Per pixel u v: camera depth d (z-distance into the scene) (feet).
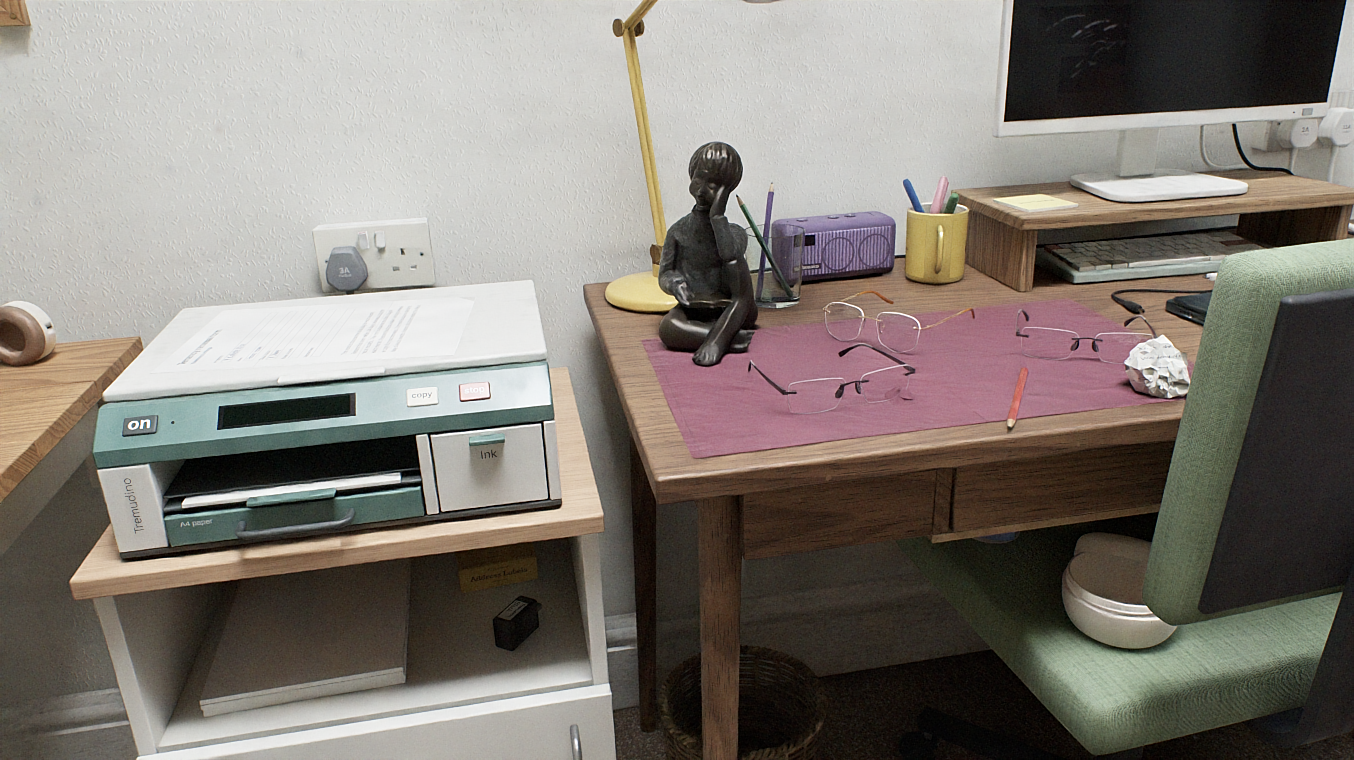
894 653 5.662
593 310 4.123
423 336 3.475
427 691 3.582
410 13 4.062
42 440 3.245
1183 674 3.194
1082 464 3.008
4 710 4.733
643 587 4.875
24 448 3.135
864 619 5.533
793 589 5.452
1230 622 3.437
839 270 4.367
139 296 4.232
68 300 4.181
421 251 4.291
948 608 5.627
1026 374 3.217
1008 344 3.554
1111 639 3.291
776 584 5.418
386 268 4.286
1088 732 3.121
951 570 3.874
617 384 3.405
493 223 4.427
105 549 3.176
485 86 4.219
